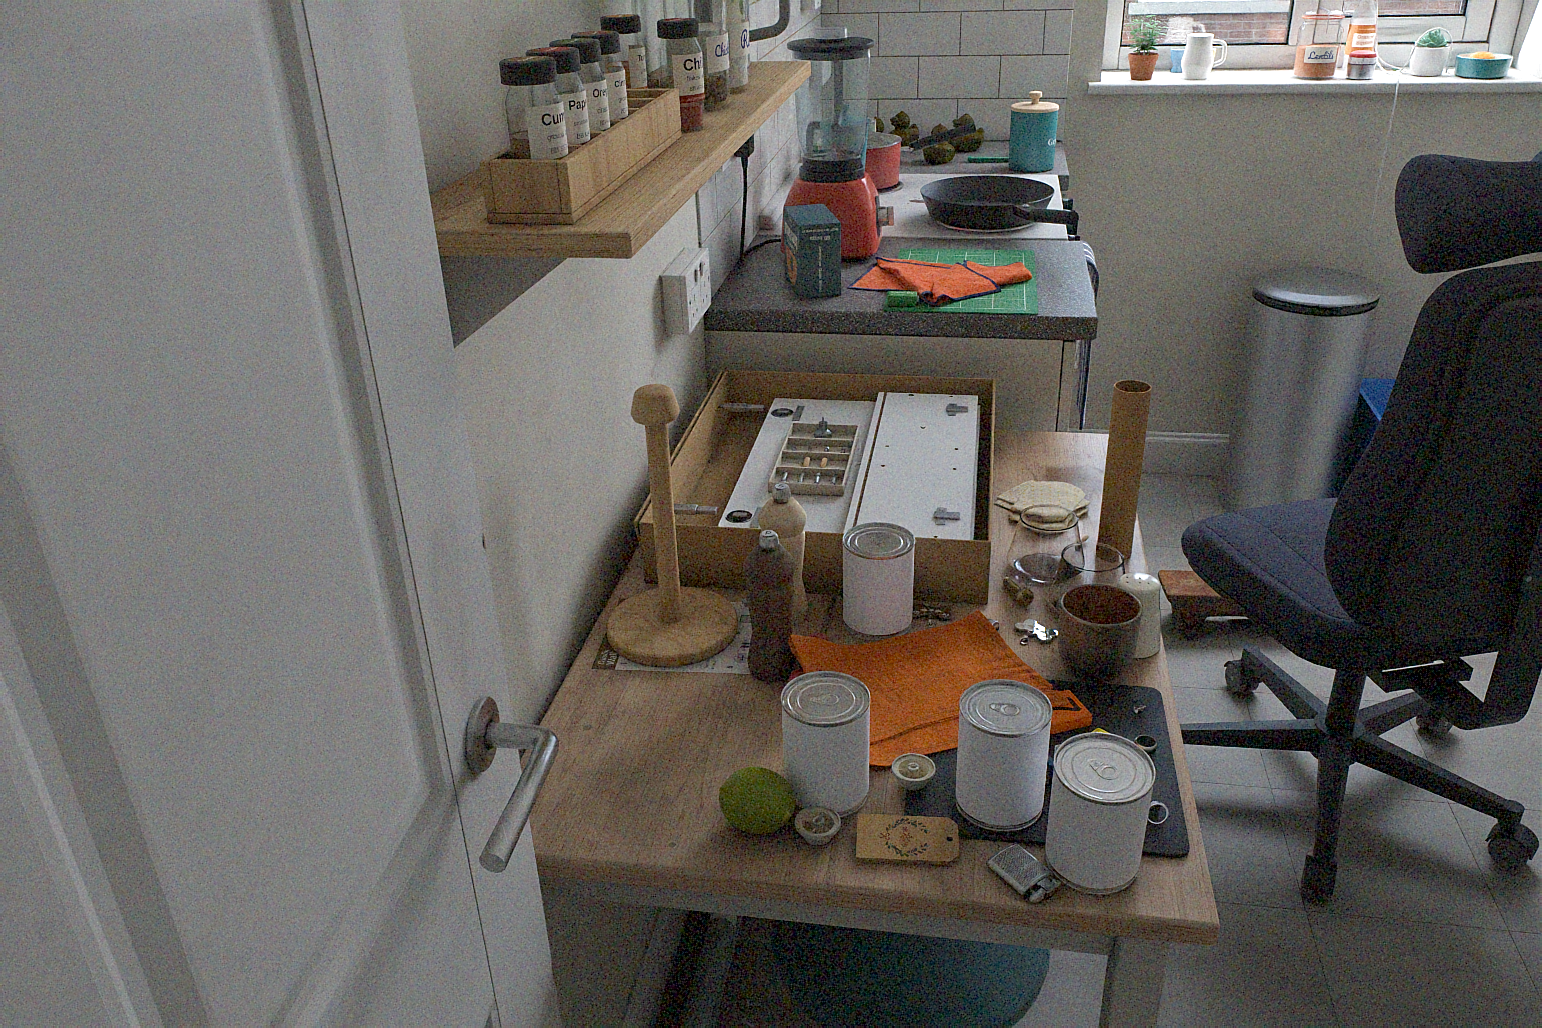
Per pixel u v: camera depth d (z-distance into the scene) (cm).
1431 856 208.3
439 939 78.3
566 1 127.4
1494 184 158.2
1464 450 157.3
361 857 67.3
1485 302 150.1
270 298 56.2
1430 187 159.6
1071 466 176.4
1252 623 209.9
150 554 48.3
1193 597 264.7
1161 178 308.5
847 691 111.1
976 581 142.4
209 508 52.1
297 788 60.2
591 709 127.9
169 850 50.2
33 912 42.5
